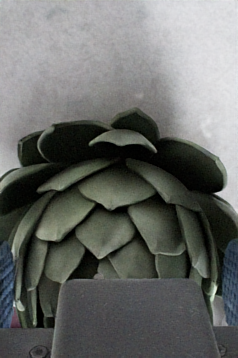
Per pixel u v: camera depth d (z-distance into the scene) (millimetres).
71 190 200
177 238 185
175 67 258
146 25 252
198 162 232
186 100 263
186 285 105
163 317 96
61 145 237
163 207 194
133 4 249
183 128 268
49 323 191
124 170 205
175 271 179
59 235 174
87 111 271
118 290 103
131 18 252
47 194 210
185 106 264
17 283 186
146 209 186
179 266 183
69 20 255
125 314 97
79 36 257
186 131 269
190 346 90
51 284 175
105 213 183
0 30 260
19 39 261
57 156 242
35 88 269
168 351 88
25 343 118
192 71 258
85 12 253
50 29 258
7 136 280
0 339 119
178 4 247
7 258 176
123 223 180
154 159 249
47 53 262
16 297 185
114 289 104
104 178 196
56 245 181
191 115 265
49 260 179
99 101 268
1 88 271
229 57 253
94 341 90
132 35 254
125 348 89
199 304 100
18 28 259
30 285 177
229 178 275
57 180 196
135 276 168
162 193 187
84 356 87
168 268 177
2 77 269
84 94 267
